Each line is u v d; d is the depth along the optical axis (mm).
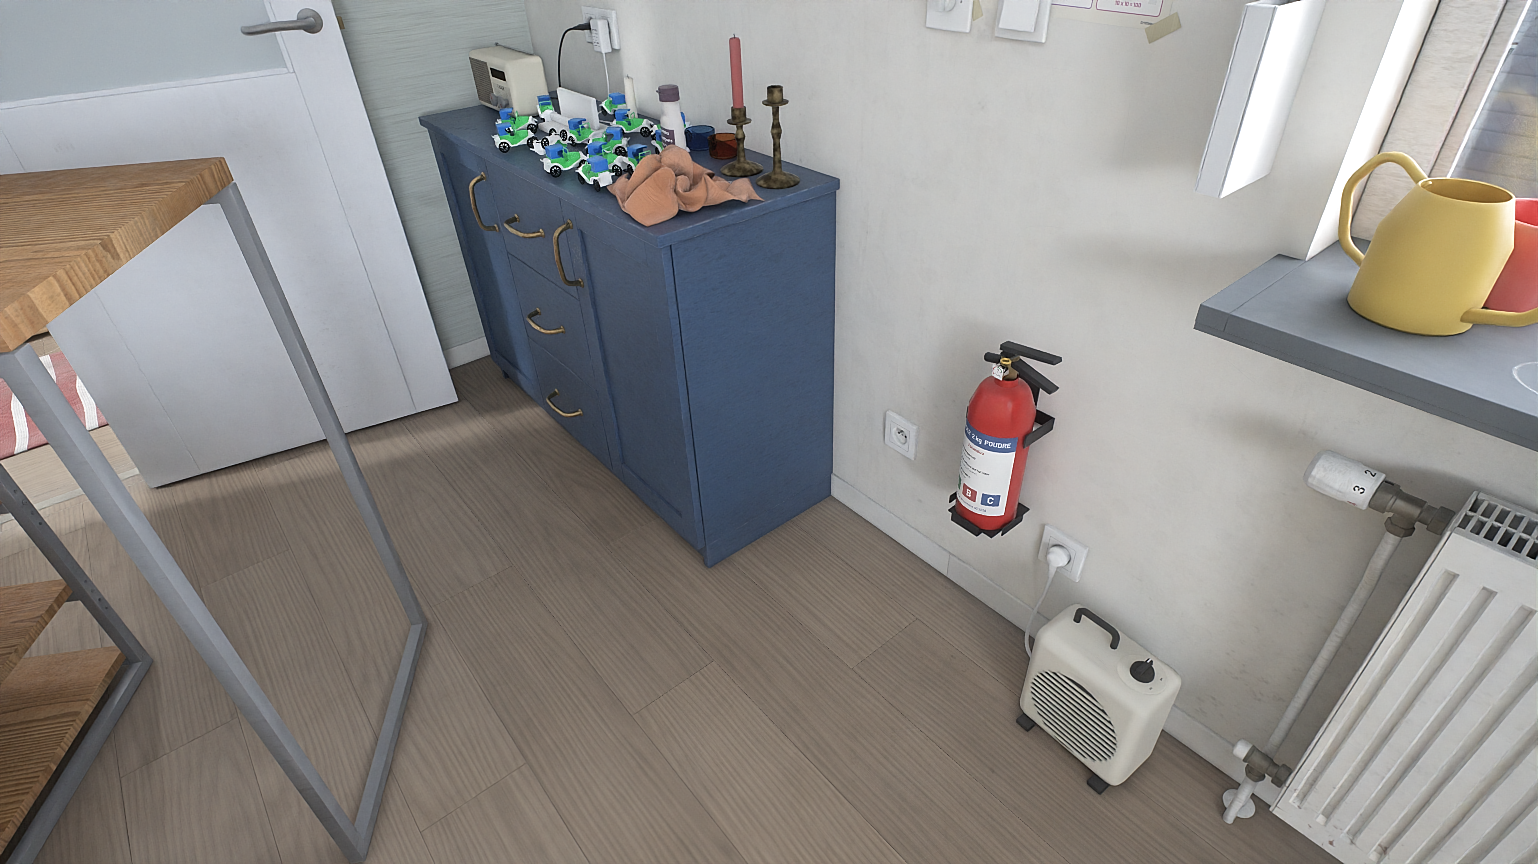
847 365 1703
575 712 1467
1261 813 1268
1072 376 1255
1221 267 1008
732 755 1385
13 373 713
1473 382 704
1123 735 1219
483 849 1263
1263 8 758
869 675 1513
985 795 1309
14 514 1330
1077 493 1343
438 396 2315
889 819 1282
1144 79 989
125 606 1723
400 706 1461
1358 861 1046
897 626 1609
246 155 1796
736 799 1318
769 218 1428
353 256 2013
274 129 1797
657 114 1893
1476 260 723
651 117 1919
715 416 1561
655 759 1383
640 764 1376
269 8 1688
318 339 2072
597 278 1575
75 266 789
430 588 1739
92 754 1412
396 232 2034
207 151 1757
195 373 1969
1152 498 1229
